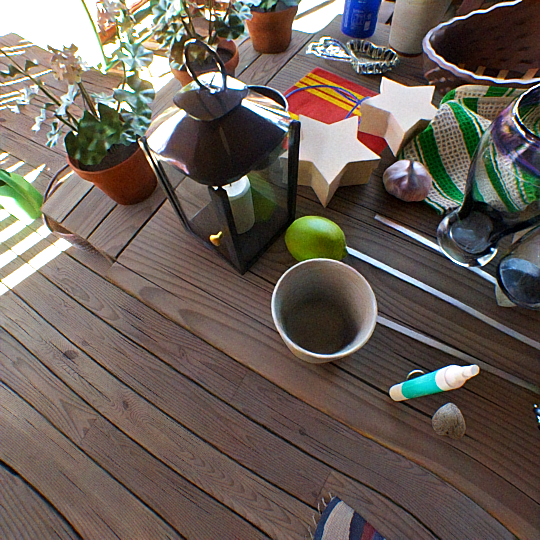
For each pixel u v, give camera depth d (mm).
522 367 315
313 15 1333
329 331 337
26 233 1336
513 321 336
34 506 906
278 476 903
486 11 485
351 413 309
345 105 496
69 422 991
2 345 1118
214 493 889
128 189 652
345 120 410
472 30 493
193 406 1003
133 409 1006
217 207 268
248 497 881
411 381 263
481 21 489
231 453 938
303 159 386
